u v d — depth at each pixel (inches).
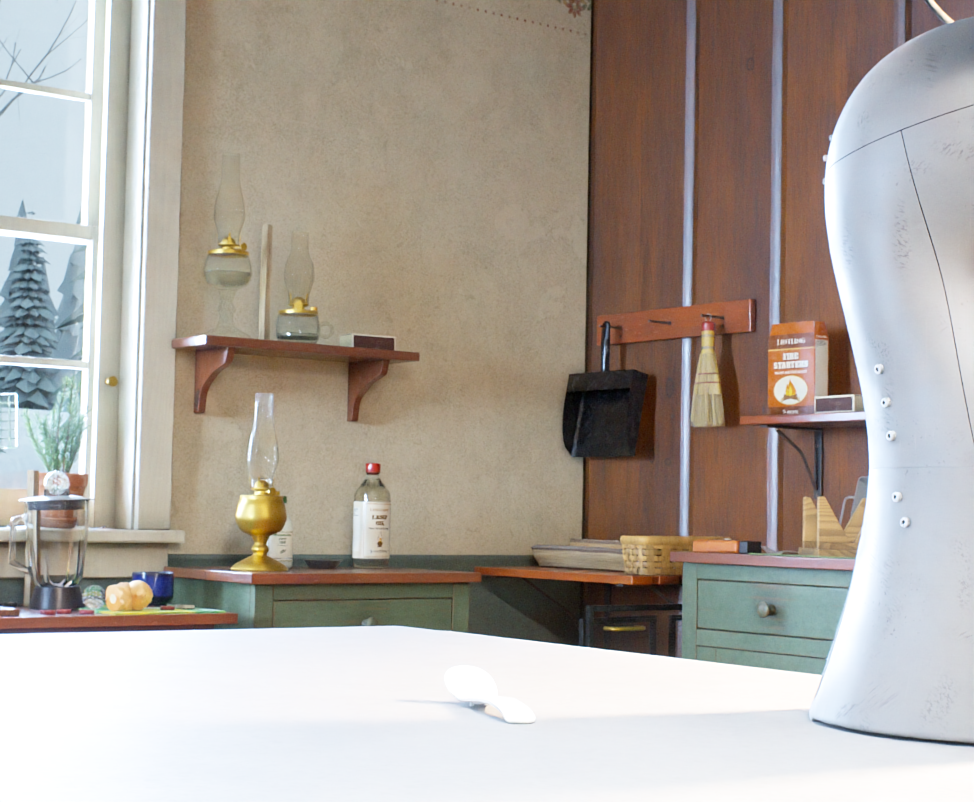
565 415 189.02
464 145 184.29
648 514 183.62
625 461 186.85
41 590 145.59
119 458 163.02
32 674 52.01
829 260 165.84
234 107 168.38
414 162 180.45
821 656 143.65
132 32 165.52
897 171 42.92
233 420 167.17
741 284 174.75
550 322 190.31
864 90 44.27
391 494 177.41
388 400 177.60
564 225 191.95
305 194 172.70
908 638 41.38
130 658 58.09
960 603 40.86
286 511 164.70
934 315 42.57
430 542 180.04
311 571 156.31
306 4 173.50
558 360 190.79
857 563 44.31
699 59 181.17
